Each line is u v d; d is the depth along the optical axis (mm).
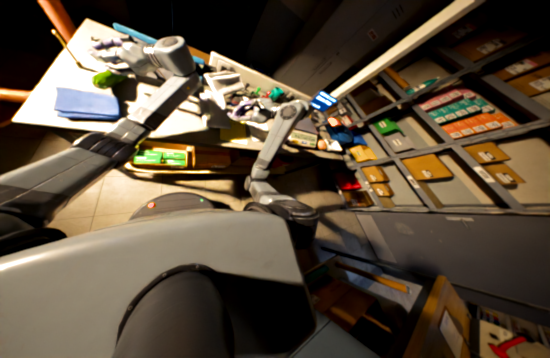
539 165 1148
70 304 75
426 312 656
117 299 83
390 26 1442
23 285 71
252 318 108
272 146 436
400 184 1867
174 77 399
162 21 1498
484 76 1150
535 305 1118
